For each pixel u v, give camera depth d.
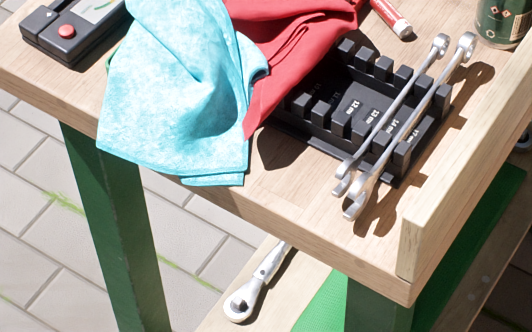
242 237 1.806
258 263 1.554
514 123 0.876
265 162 0.877
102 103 0.917
